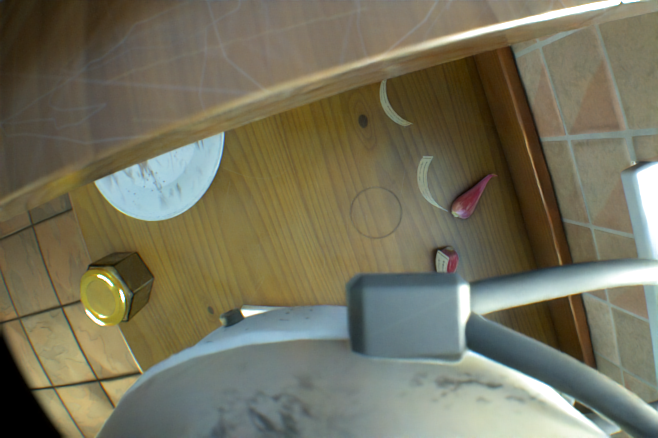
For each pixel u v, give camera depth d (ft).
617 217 1.332
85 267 3.455
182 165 1.473
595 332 1.677
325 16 0.174
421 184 1.646
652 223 1.112
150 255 1.428
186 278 1.472
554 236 1.670
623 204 1.284
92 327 3.407
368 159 1.717
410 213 1.757
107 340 3.460
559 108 1.481
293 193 1.625
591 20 0.260
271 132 1.609
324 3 0.174
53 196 0.174
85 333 3.360
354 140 1.703
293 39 0.169
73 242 3.423
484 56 1.748
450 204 1.807
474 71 1.858
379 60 0.182
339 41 0.175
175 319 1.441
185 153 1.479
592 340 1.721
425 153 1.784
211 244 1.515
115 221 1.385
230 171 1.554
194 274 1.485
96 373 3.340
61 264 3.336
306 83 0.173
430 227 1.779
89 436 3.121
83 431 3.098
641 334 1.348
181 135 0.175
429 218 1.779
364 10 0.178
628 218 1.277
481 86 1.865
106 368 3.403
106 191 1.331
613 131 1.236
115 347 3.487
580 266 0.168
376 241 1.713
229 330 0.242
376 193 1.721
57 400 3.025
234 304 1.528
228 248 1.536
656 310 1.134
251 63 0.164
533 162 1.653
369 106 1.725
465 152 1.833
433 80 1.805
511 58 1.640
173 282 1.453
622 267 0.174
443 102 1.814
